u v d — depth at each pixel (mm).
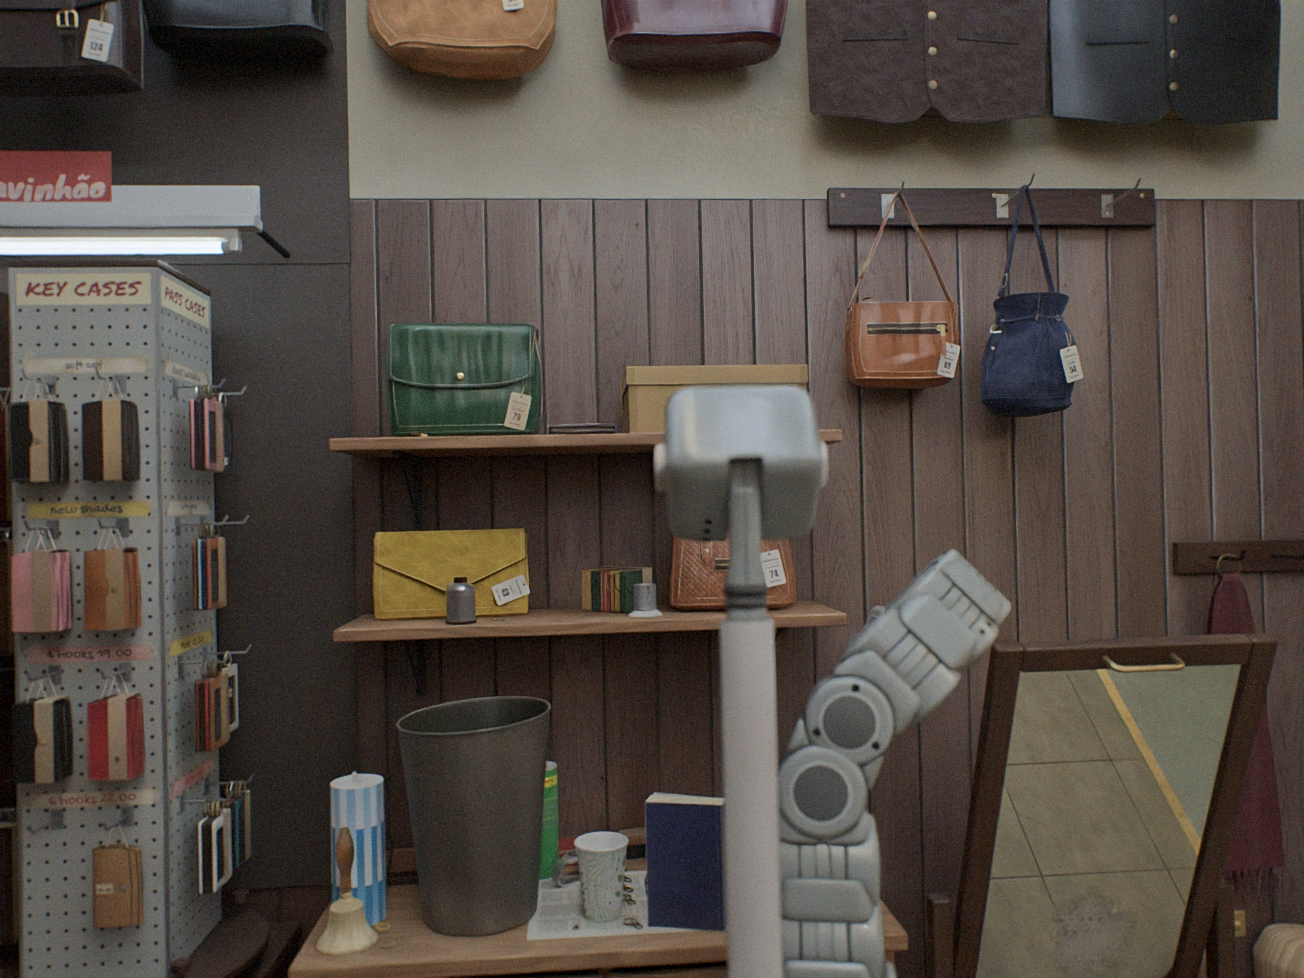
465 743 1360
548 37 1708
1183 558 1876
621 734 1809
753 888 924
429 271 1793
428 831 1385
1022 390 1698
